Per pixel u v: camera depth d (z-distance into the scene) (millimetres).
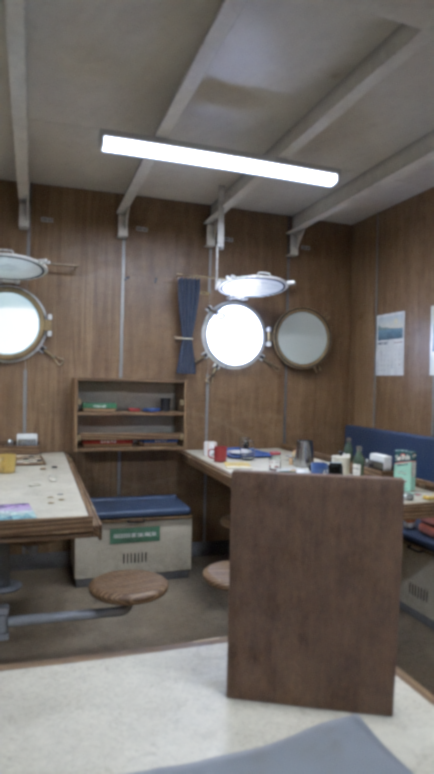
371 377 3782
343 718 720
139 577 2060
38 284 3319
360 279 3927
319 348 3866
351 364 4027
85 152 2834
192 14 1714
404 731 692
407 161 2650
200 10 1693
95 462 3457
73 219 3378
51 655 2283
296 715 729
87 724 697
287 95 2217
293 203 3598
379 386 3692
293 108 2325
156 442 3387
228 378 3742
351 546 733
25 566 3327
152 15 1721
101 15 1722
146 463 3567
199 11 1698
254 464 3057
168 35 1829
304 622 746
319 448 3988
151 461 3577
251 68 2024
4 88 2182
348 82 2033
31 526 1618
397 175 2701
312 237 3932
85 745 654
